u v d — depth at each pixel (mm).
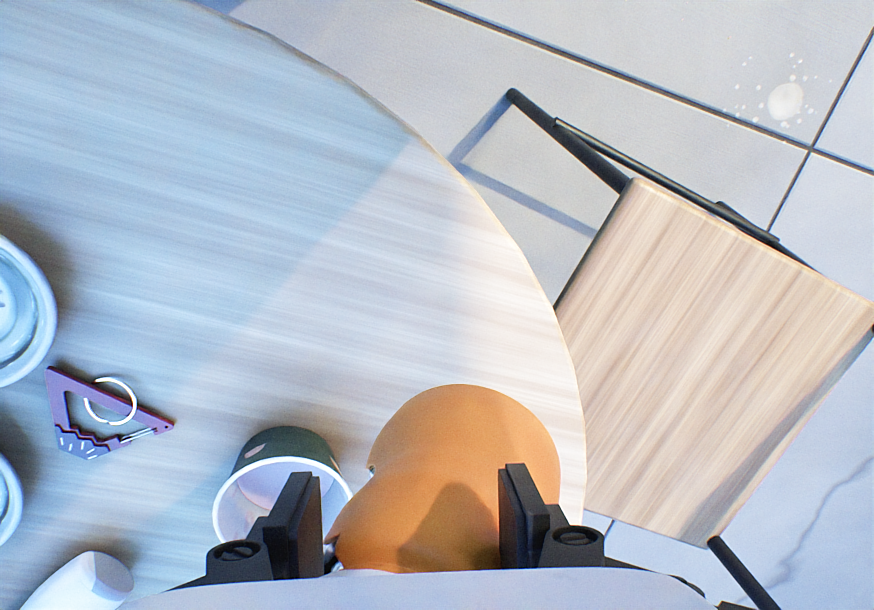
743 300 808
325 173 393
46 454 433
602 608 106
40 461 434
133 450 441
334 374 444
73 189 374
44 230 380
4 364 390
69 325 403
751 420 881
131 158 373
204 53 359
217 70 363
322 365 440
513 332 453
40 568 464
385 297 428
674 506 917
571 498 516
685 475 899
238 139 378
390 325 436
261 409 445
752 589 876
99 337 409
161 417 433
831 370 871
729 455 898
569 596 110
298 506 170
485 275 434
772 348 842
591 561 140
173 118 369
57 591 435
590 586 114
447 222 416
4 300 383
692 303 798
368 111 383
